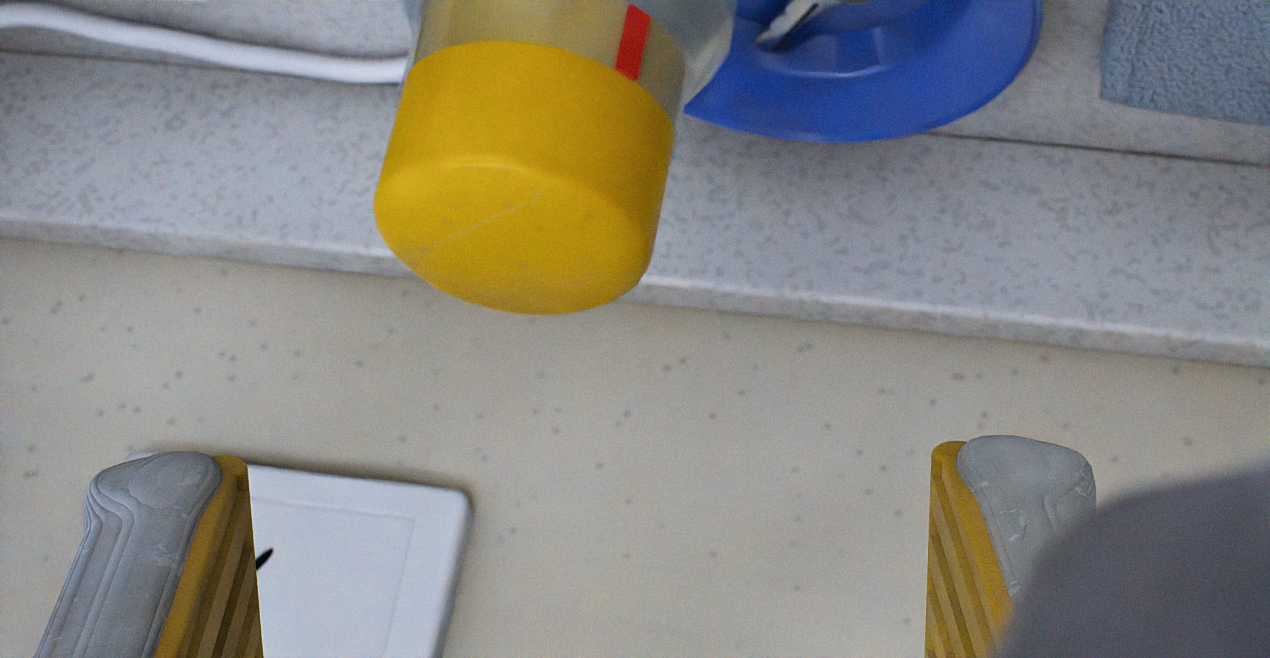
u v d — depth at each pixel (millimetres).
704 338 654
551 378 652
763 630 615
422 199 407
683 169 664
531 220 407
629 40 415
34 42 696
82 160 680
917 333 650
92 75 694
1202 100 615
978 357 645
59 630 206
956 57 609
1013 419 636
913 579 618
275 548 626
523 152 401
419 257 422
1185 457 627
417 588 617
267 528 629
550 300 427
